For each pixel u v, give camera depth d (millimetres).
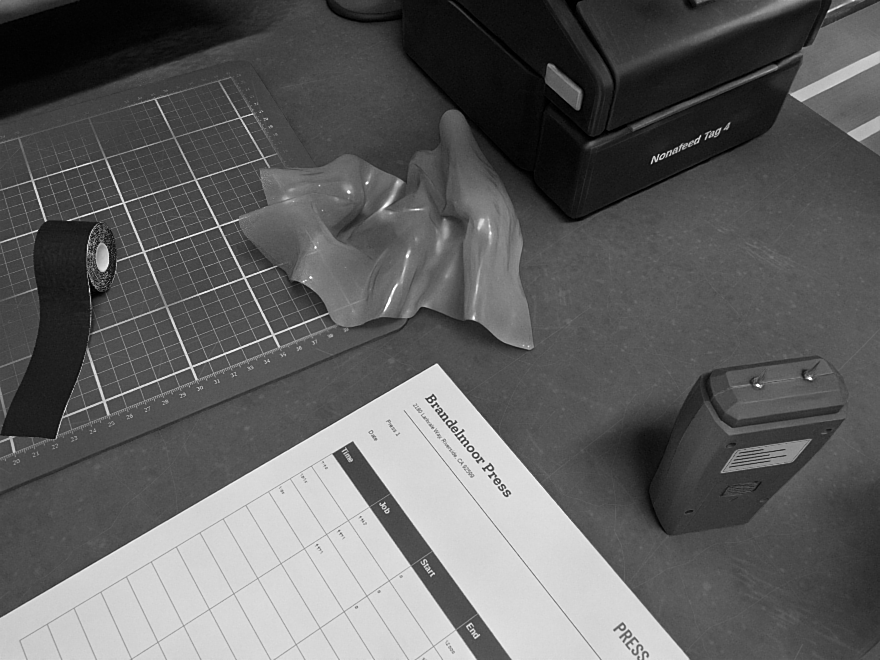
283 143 561
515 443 424
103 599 365
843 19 852
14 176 536
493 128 548
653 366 455
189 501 400
